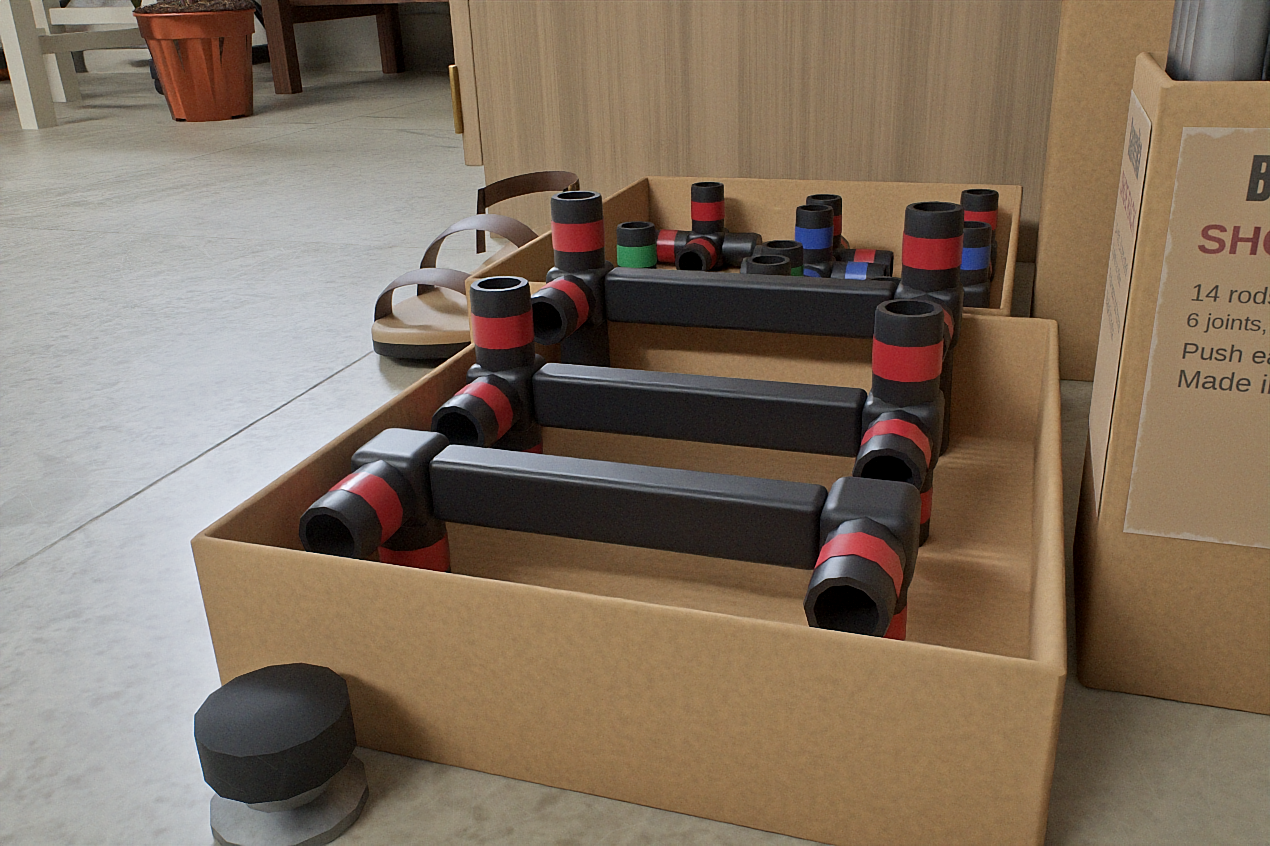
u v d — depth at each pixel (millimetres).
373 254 847
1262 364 275
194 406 562
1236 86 255
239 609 305
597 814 284
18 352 653
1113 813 278
